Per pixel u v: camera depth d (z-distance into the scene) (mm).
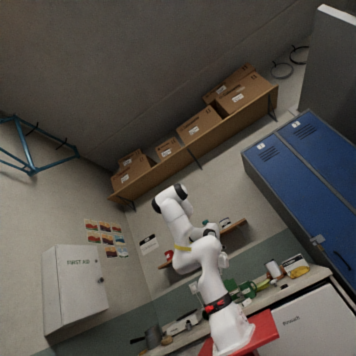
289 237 1589
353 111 1332
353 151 1246
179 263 892
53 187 1566
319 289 977
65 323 943
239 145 2059
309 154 1342
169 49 1680
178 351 1115
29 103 1554
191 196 2063
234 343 649
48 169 1631
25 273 1045
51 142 1869
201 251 867
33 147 1625
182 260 887
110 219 1991
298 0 1808
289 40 2148
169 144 2085
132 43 1525
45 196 1447
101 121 1960
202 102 2335
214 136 1980
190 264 877
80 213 1664
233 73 2016
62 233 1392
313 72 1444
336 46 1153
